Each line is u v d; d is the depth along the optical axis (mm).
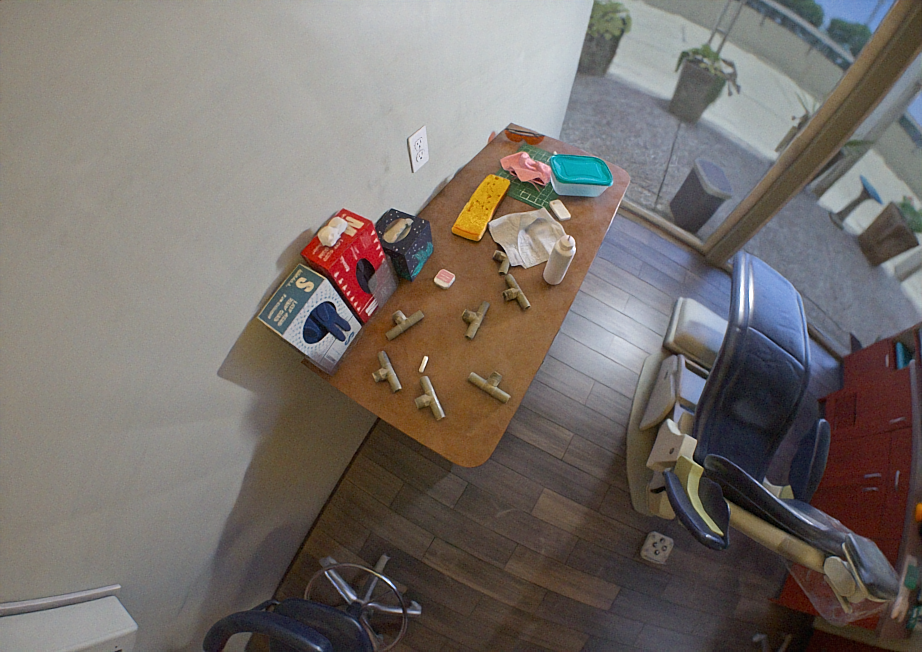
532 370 775
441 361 770
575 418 1596
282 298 544
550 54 1038
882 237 2082
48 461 174
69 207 149
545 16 805
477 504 1425
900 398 958
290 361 706
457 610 1228
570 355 1714
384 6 364
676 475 889
